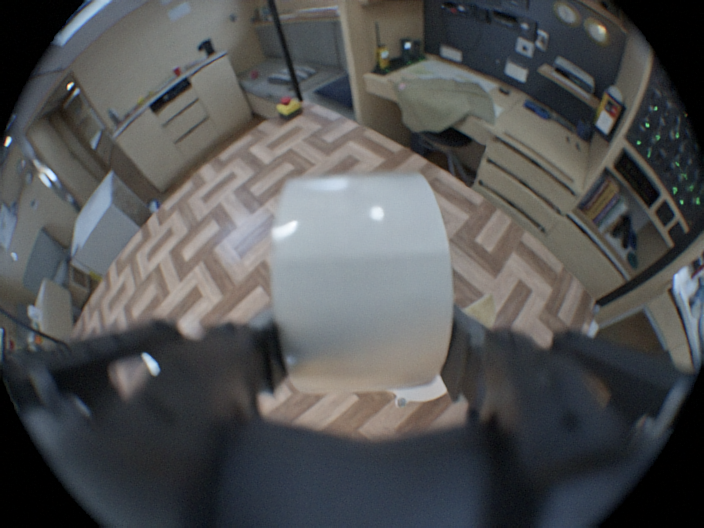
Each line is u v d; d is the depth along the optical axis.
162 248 0.663
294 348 0.067
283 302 0.065
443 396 0.412
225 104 1.945
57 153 1.032
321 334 0.065
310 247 0.067
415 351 0.067
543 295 0.461
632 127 0.262
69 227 1.421
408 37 0.991
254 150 0.791
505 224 0.552
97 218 0.784
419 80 0.942
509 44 0.713
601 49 0.297
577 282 0.454
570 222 0.735
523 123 0.768
